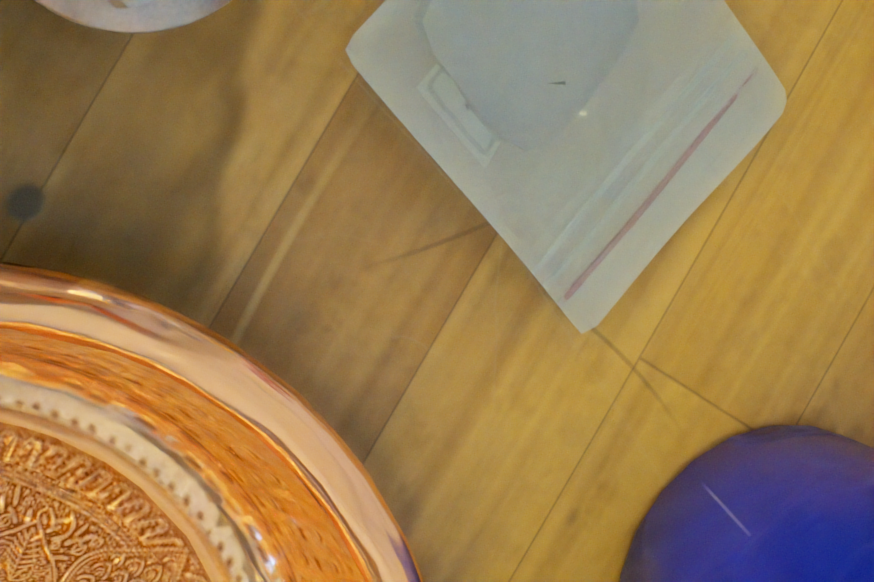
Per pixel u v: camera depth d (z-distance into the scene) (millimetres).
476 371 406
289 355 392
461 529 410
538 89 377
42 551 380
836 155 426
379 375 399
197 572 392
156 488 385
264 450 358
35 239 372
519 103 376
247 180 384
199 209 381
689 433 425
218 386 347
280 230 387
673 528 408
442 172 396
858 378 437
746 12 413
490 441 409
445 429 406
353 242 393
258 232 386
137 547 387
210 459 383
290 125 385
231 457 375
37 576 381
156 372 347
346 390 397
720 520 394
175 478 387
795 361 430
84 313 337
